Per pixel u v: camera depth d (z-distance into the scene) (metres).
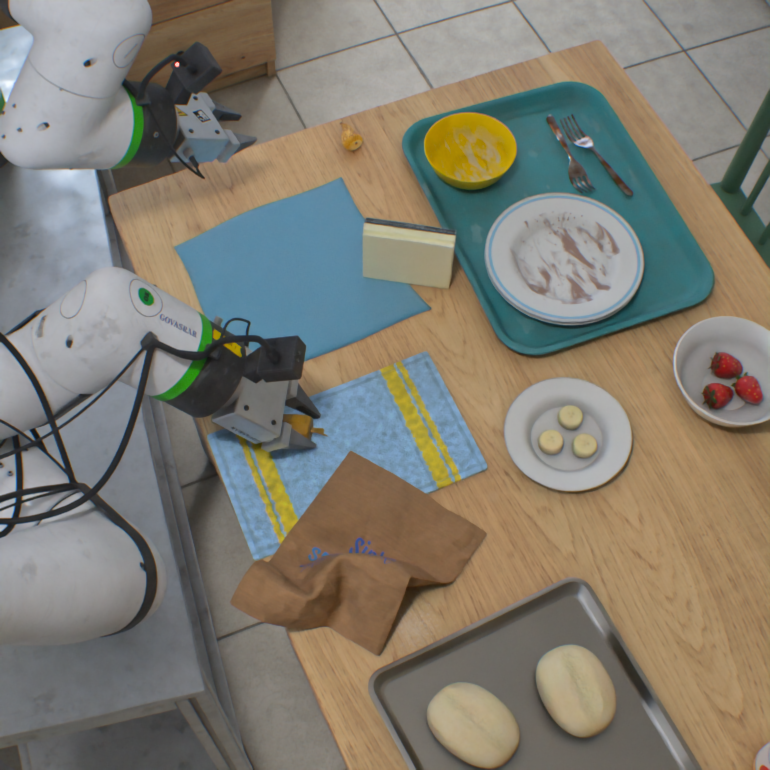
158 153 1.372
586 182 1.639
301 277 1.565
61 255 1.711
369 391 1.483
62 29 1.184
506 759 1.251
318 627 1.346
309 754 2.021
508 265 1.543
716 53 2.797
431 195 1.604
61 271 1.698
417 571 1.314
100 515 1.268
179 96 1.364
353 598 1.320
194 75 1.343
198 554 2.194
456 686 1.274
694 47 2.807
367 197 1.629
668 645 1.335
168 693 1.413
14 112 1.247
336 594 1.317
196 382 1.276
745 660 1.325
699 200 1.631
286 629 1.349
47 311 1.251
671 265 1.575
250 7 2.510
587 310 1.510
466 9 2.854
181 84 1.353
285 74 2.749
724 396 1.451
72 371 1.237
